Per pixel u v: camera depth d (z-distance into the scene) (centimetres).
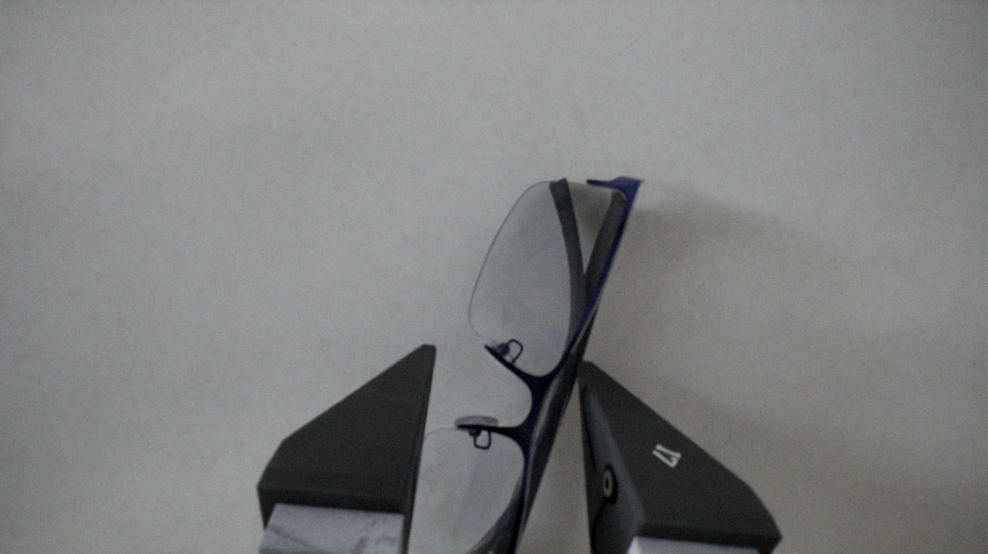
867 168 16.1
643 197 16.0
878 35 16.3
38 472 15.6
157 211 16.1
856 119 16.2
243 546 15.4
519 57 16.4
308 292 15.9
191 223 16.1
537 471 14.7
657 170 16.1
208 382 15.8
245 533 15.4
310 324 15.9
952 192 16.0
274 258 16.0
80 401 15.8
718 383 15.6
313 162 16.2
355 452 9.9
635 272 15.9
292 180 16.2
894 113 16.2
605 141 16.2
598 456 12.2
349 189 16.1
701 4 16.5
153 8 16.6
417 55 16.4
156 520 15.5
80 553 15.4
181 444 15.6
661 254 15.9
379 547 8.6
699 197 16.0
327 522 8.9
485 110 16.3
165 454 15.6
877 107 16.2
